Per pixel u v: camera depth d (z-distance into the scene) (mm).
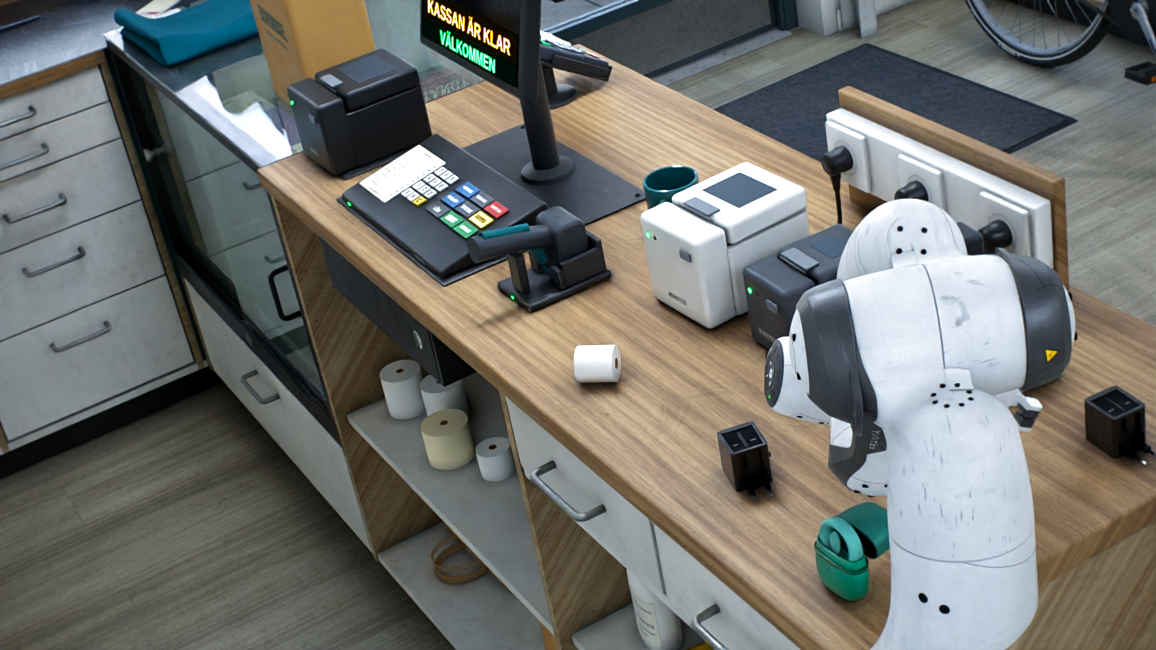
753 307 2280
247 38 3639
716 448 2135
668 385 2271
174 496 3970
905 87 5102
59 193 3936
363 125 2974
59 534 3921
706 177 2753
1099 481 1955
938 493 1316
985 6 5221
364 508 3428
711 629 2087
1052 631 1931
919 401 1344
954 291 1362
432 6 2788
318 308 3221
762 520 2001
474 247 2458
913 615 1373
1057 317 1355
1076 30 5250
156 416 4281
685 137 2889
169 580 3703
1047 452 2015
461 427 3095
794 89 5223
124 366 4162
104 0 4141
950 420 1315
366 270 2726
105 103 3916
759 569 1929
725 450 2048
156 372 4208
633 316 2433
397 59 3031
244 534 3797
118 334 4125
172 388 4298
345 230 2816
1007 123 4796
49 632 3623
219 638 3509
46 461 4193
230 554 3744
